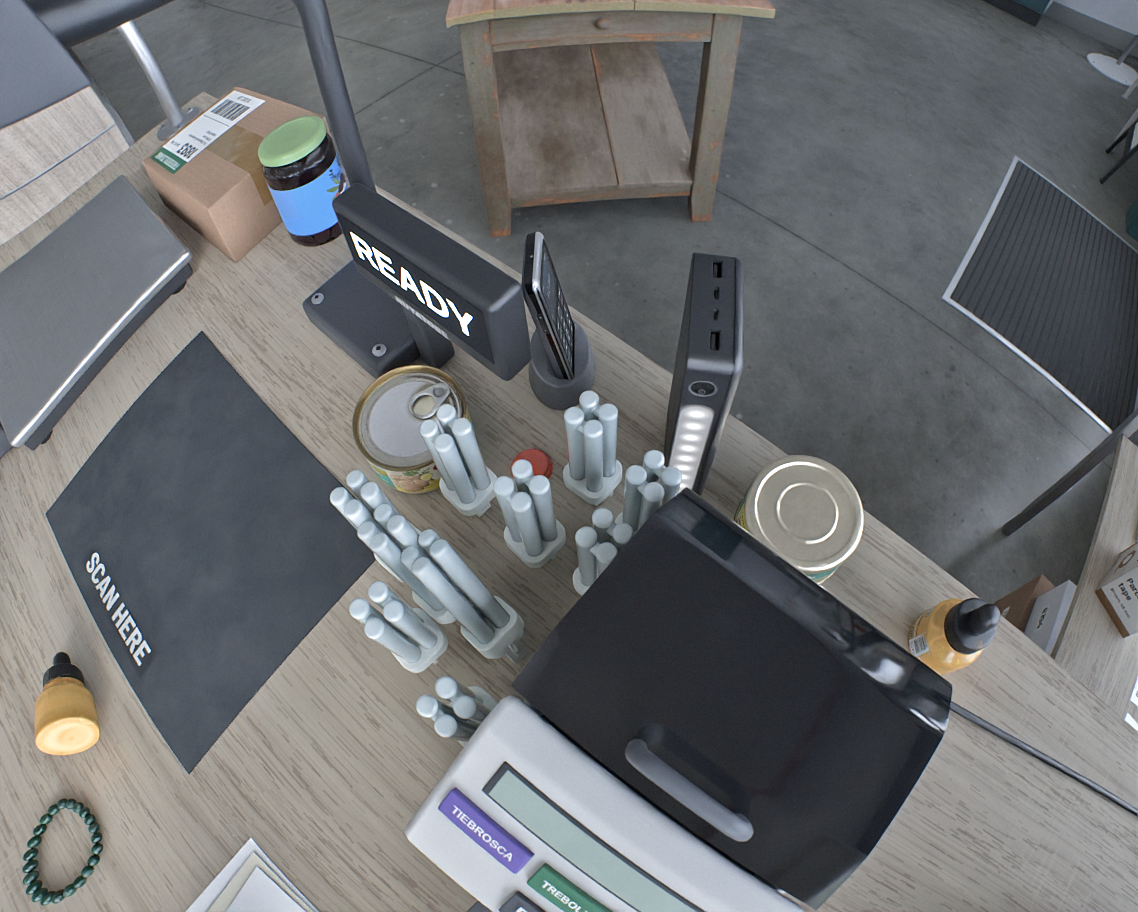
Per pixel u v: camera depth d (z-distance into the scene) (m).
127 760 0.375
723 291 0.348
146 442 0.499
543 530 0.412
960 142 2.228
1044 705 0.411
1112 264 1.977
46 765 0.365
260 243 0.607
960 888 0.351
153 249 0.550
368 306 0.527
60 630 0.416
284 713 0.408
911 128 2.234
